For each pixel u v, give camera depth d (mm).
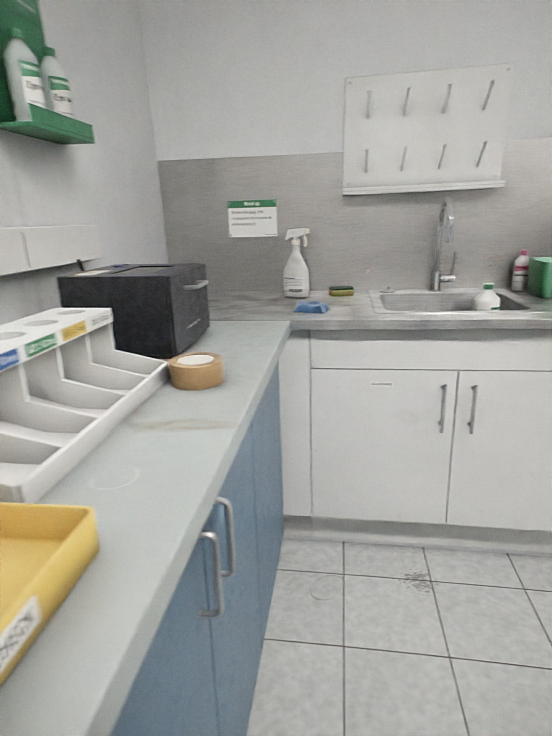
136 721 513
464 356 1556
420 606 1591
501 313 1543
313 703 1295
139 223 1885
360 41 1827
